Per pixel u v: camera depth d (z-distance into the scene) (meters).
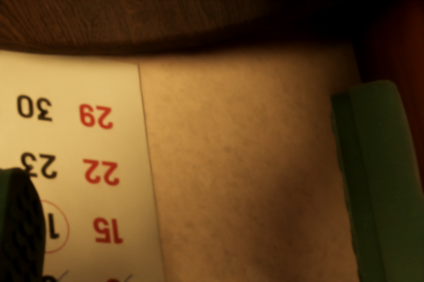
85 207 0.421
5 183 0.169
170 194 0.451
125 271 0.418
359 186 0.147
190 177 0.461
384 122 0.154
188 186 0.458
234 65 0.508
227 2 0.396
